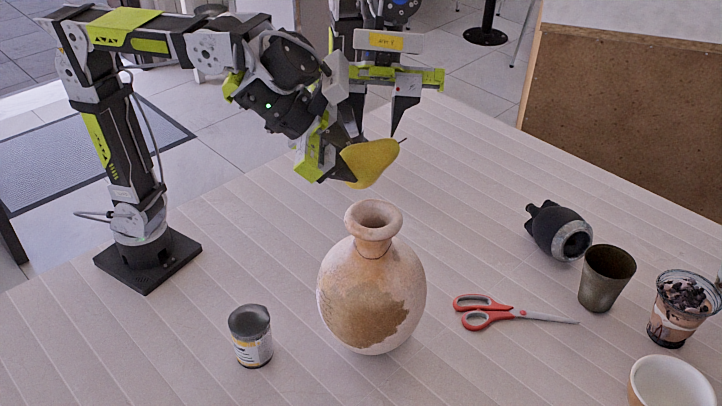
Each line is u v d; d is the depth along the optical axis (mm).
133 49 744
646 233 1162
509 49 3481
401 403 864
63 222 2233
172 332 958
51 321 971
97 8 801
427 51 3443
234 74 743
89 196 2356
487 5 3471
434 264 1087
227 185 1262
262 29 733
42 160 2534
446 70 3258
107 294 1019
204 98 2979
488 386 888
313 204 1217
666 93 1683
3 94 2982
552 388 887
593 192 1262
